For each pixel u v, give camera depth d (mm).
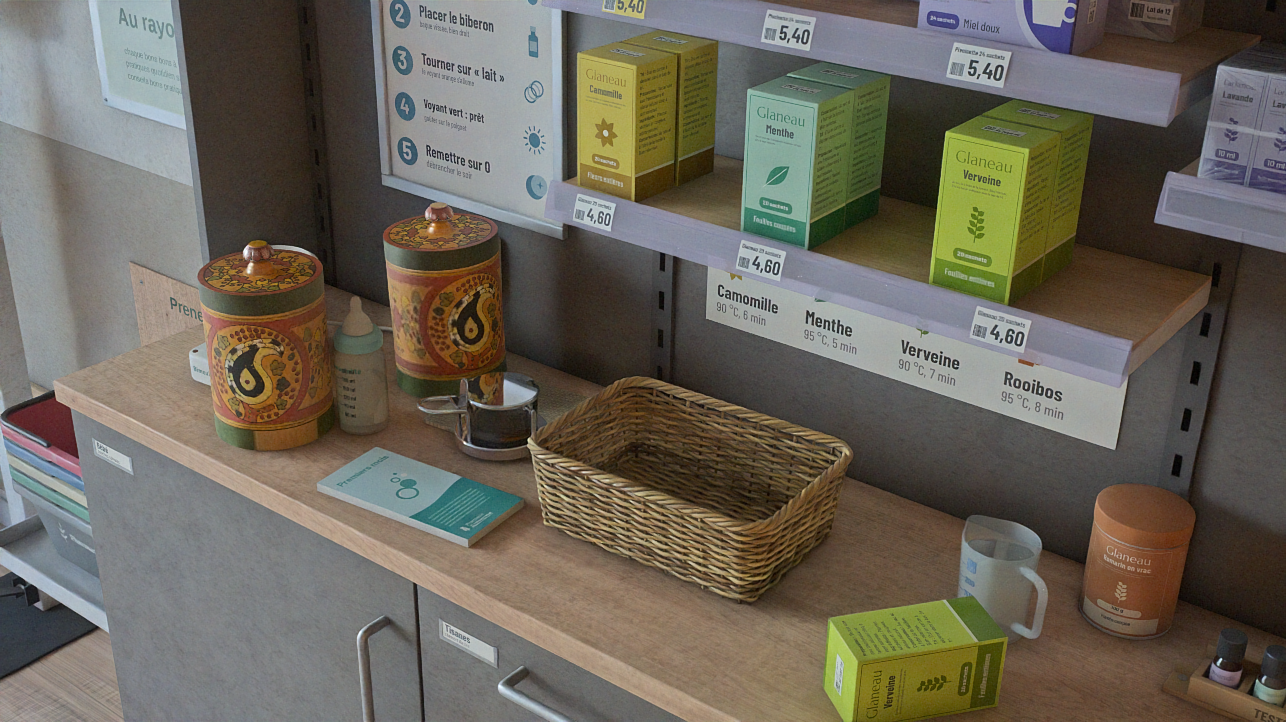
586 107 1484
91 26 2374
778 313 1669
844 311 1612
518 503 1598
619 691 1396
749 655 1377
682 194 1517
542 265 1880
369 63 1951
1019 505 1559
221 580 1793
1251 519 1404
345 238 2108
